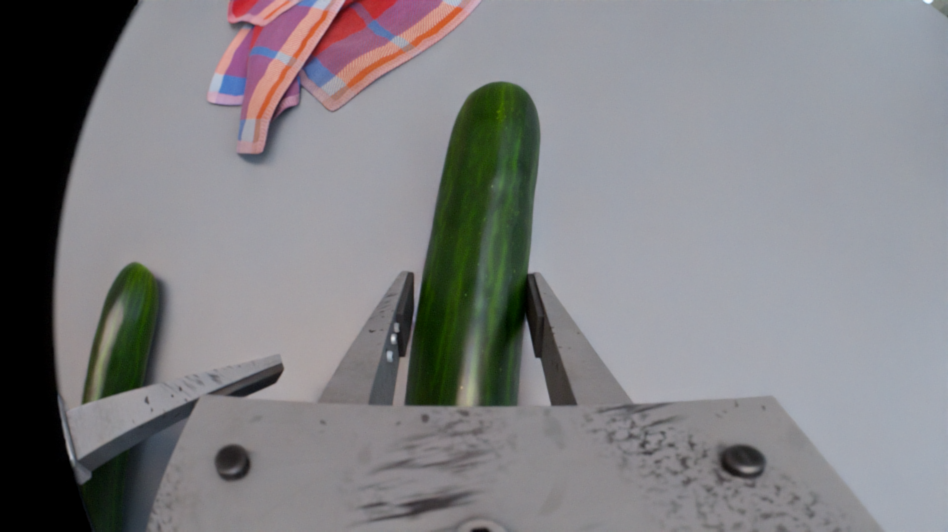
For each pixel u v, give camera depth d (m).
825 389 0.248
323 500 0.051
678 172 0.244
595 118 0.234
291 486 0.051
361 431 0.064
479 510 0.057
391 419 0.068
